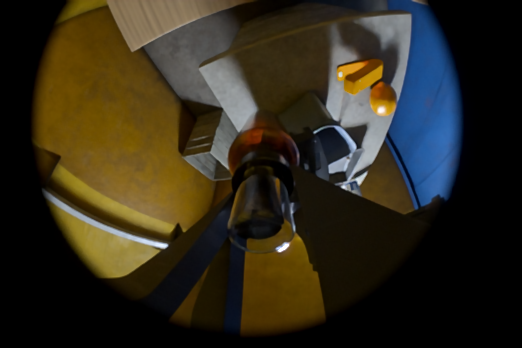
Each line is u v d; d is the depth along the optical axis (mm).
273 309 603
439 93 444
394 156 1031
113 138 741
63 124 441
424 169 633
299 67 300
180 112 1431
